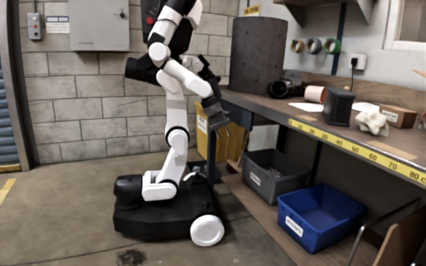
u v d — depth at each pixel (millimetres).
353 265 1021
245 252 1345
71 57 2012
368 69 1267
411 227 761
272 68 1233
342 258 1065
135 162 2381
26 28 1780
